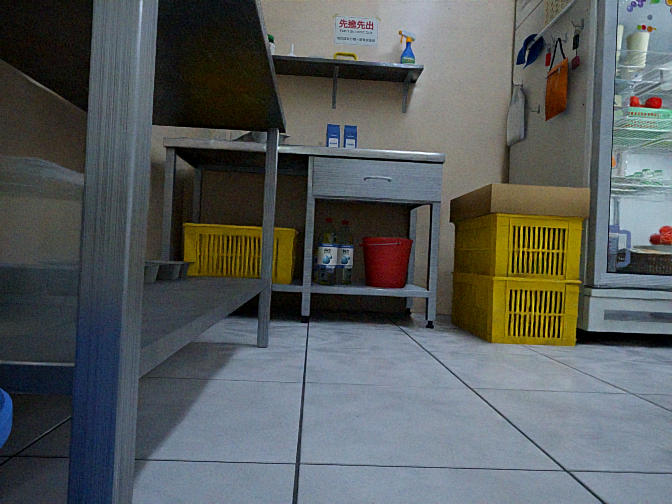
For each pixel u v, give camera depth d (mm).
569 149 1936
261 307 1441
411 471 652
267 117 1338
